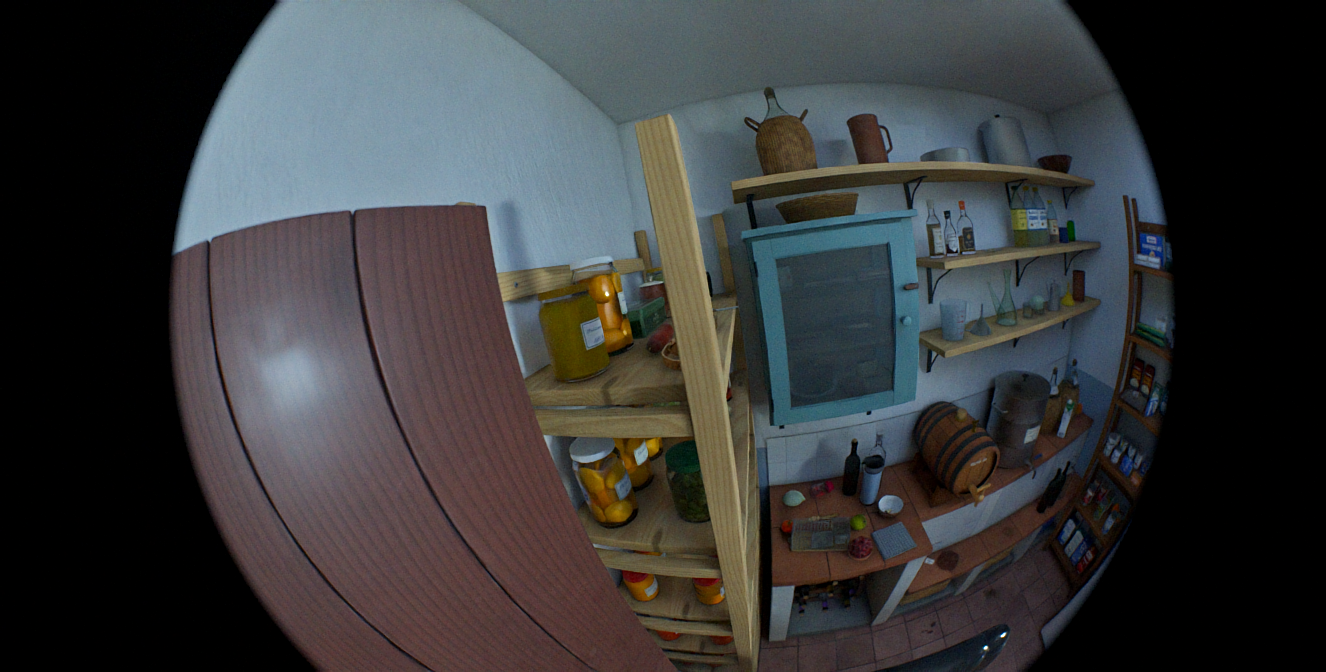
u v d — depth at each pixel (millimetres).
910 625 660
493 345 214
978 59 456
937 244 842
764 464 1324
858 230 757
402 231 147
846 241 772
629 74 797
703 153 1114
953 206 898
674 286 307
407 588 92
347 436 98
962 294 958
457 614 113
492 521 177
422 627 82
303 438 70
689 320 310
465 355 190
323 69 105
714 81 915
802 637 898
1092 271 495
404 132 274
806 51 714
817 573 767
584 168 837
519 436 222
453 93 352
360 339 118
